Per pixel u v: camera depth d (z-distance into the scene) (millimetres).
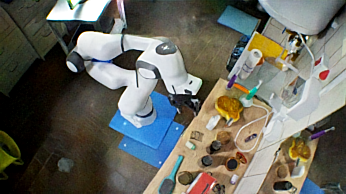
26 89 1975
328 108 530
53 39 2096
